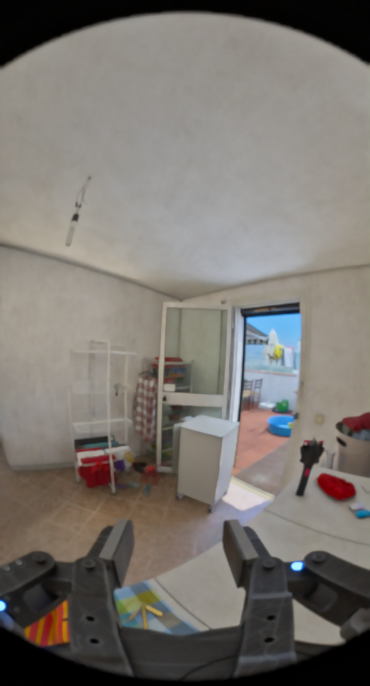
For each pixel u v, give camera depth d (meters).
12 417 1.655
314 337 1.580
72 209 1.133
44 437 1.881
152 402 2.379
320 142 0.436
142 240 1.575
